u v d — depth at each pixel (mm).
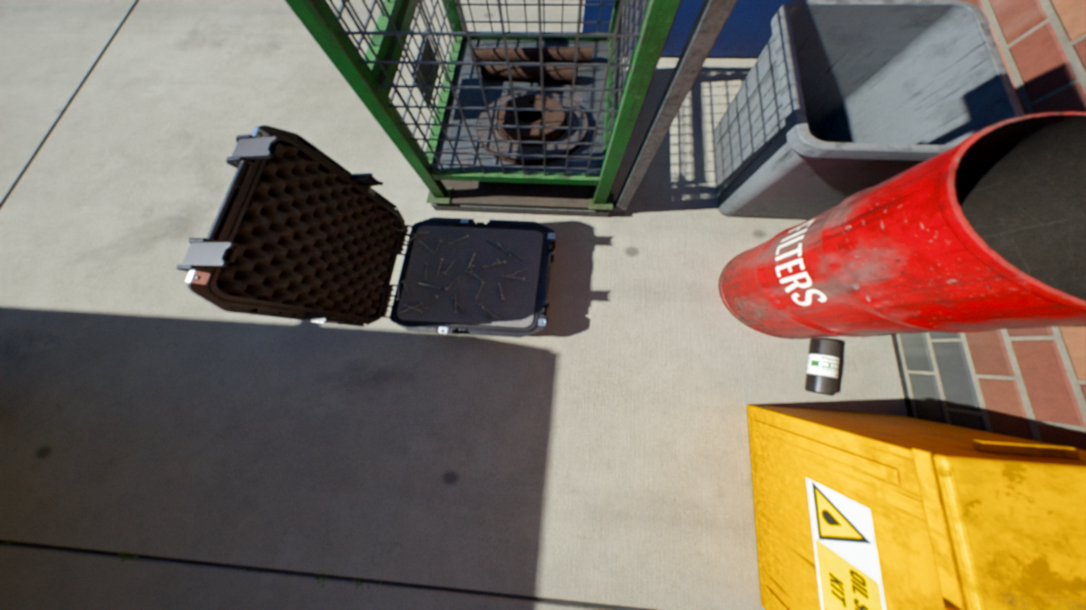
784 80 729
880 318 599
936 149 645
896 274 507
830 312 671
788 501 716
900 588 485
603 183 901
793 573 684
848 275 579
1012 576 398
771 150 795
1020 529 411
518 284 910
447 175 919
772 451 780
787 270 714
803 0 779
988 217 645
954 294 463
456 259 936
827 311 674
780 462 751
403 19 715
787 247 727
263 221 566
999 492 424
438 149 963
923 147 647
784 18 764
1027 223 606
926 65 833
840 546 585
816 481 649
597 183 911
